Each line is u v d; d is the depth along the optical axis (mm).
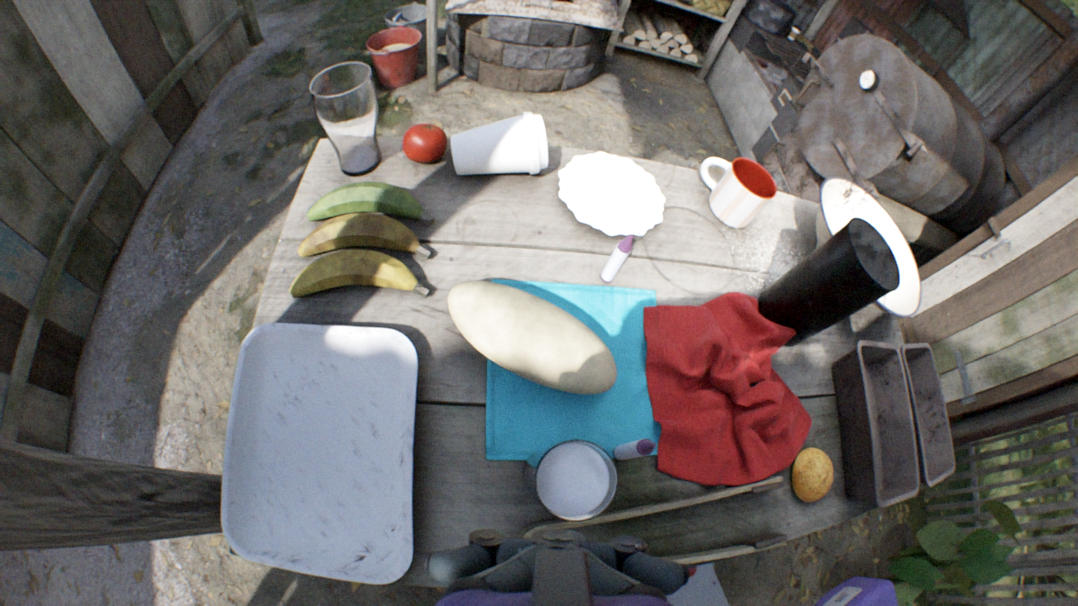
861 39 881
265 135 1447
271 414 346
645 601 99
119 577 594
